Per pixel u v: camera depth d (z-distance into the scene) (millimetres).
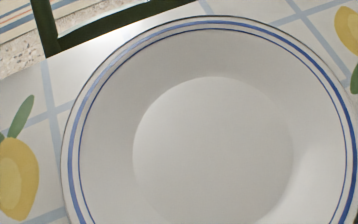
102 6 1777
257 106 356
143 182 319
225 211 299
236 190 309
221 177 317
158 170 325
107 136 340
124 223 291
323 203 284
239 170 319
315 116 335
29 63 1598
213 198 307
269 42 383
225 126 346
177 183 317
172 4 731
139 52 388
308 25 437
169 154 333
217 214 298
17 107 397
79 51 438
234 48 389
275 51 378
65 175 309
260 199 303
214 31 398
